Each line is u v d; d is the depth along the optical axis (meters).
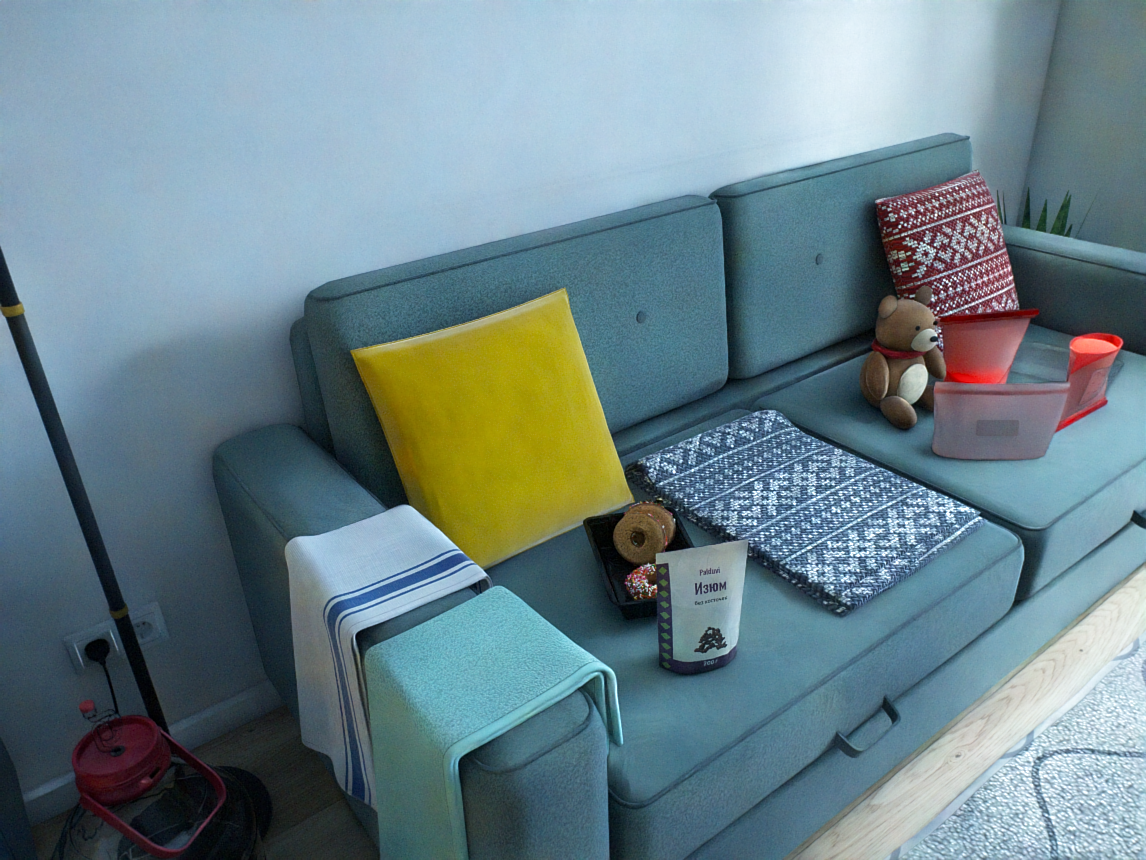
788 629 1.277
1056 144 2.703
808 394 1.929
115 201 1.298
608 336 1.665
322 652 1.149
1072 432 1.741
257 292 1.473
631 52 1.744
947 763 1.611
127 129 1.274
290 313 1.520
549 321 1.480
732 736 1.119
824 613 1.304
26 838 1.324
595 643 1.267
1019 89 2.608
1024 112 2.669
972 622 1.416
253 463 1.397
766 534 1.449
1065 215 2.652
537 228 1.763
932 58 2.312
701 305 1.787
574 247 1.576
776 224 1.855
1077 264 2.134
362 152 1.493
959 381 1.912
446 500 1.359
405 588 1.100
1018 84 2.595
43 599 1.446
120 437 1.425
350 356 1.377
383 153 1.516
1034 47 2.575
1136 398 1.855
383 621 1.058
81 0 1.187
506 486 1.396
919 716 1.459
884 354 1.790
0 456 1.330
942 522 1.458
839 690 1.218
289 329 1.530
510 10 1.560
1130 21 2.448
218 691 1.710
